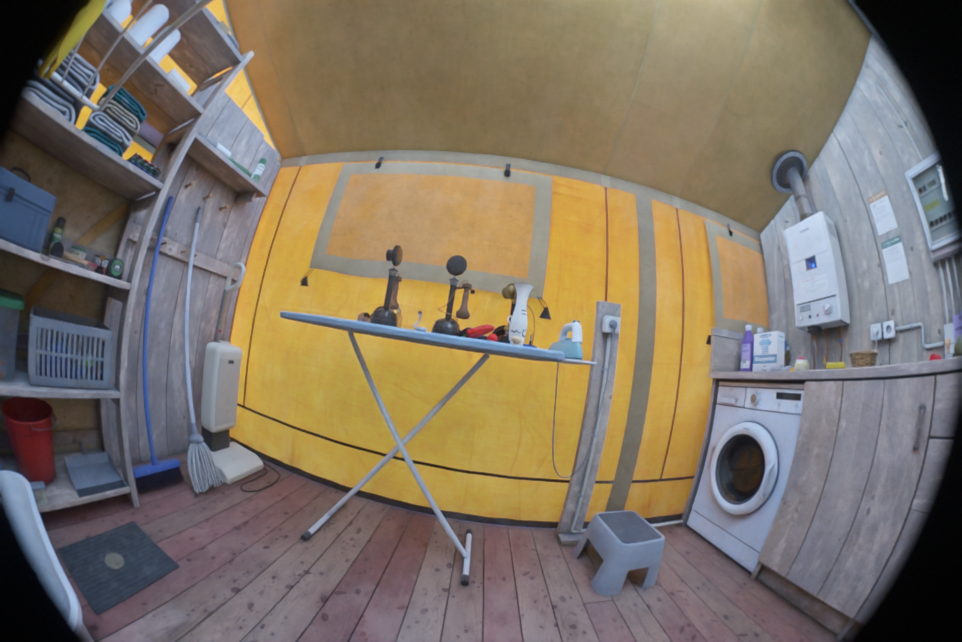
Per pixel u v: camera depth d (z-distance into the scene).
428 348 1.353
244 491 0.932
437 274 1.381
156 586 0.206
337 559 0.743
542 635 0.493
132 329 0.682
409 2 0.718
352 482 1.274
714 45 0.545
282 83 1.066
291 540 0.754
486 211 1.408
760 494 0.598
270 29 0.736
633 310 1.323
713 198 1.289
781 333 0.864
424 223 1.415
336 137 1.439
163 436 0.832
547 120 1.217
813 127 0.499
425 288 1.390
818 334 0.781
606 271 1.357
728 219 1.357
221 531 0.610
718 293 1.283
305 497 1.097
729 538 0.700
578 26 0.737
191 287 1.035
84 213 0.337
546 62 0.936
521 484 1.240
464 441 1.278
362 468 1.284
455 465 1.264
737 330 1.249
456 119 1.293
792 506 0.425
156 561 0.284
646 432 1.234
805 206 0.759
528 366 1.312
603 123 1.151
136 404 0.689
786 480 0.530
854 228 0.459
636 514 0.939
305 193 1.516
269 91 1.098
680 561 0.751
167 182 0.561
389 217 1.443
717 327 1.253
